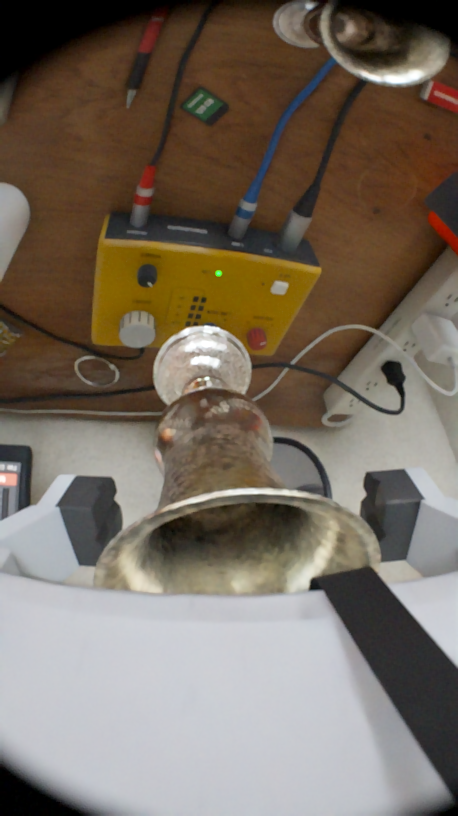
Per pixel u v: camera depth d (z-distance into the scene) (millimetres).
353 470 719
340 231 347
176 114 216
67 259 314
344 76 198
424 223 342
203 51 169
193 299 331
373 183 298
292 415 654
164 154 247
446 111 221
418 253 380
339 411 588
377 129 245
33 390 469
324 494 377
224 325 368
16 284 318
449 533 74
